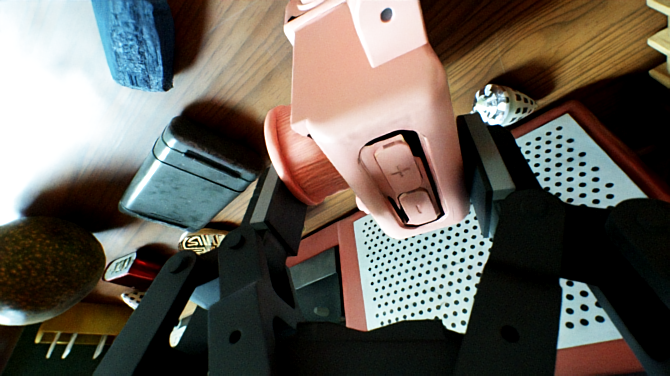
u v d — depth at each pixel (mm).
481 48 147
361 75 69
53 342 337
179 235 263
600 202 136
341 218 265
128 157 183
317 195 108
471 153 82
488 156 78
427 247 184
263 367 52
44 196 205
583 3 134
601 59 159
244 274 74
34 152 173
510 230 61
